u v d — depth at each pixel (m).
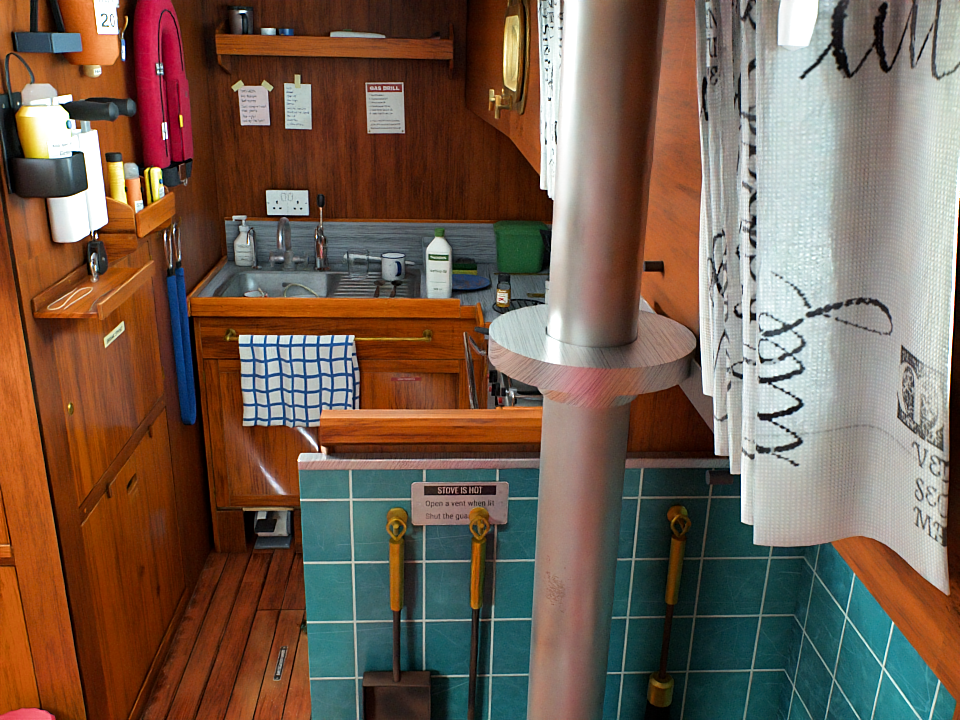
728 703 1.025
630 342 0.649
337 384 2.773
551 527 0.701
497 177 3.168
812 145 0.310
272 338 2.715
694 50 0.677
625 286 0.627
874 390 0.345
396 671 0.948
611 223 0.607
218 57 2.837
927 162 0.287
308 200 3.154
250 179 3.122
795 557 0.960
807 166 0.313
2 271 1.588
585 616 0.719
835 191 0.318
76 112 1.688
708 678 1.010
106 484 2.057
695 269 0.673
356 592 0.944
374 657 0.975
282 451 2.919
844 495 0.360
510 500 0.916
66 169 1.566
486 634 0.972
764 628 0.990
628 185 0.600
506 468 0.900
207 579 2.890
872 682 0.812
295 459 2.932
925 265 0.297
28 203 1.651
